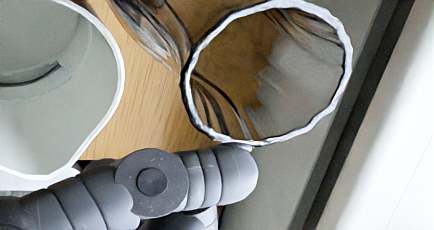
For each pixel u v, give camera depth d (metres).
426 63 0.325
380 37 0.368
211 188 0.182
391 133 0.345
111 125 0.462
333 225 0.380
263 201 0.468
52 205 0.164
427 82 0.331
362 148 0.357
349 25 0.381
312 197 0.424
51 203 0.165
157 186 0.175
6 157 0.323
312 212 0.466
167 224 0.191
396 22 0.391
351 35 0.378
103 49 0.333
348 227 0.377
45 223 0.162
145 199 0.173
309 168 0.412
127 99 0.454
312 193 0.422
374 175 0.358
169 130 0.480
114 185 0.171
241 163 0.188
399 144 0.350
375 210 0.375
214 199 0.185
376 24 0.362
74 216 0.165
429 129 0.351
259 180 0.476
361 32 0.369
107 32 0.292
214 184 0.183
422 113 0.343
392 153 0.353
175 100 0.467
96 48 0.349
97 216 0.167
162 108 0.467
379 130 0.346
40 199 0.165
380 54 0.404
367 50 0.371
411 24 0.325
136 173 0.174
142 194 0.173
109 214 0.168
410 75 0.329
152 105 0.463
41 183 0.471
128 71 0.442
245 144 0.193
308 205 0.427
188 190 0.180
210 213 0.201
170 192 0.176
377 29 0.365
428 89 0.334
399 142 0.349
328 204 0.384
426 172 0.370
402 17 0.386
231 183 0.185
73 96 0.355
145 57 0.440
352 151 0.365
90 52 0.360
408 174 0.366
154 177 0.175
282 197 0.442
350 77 0.378
